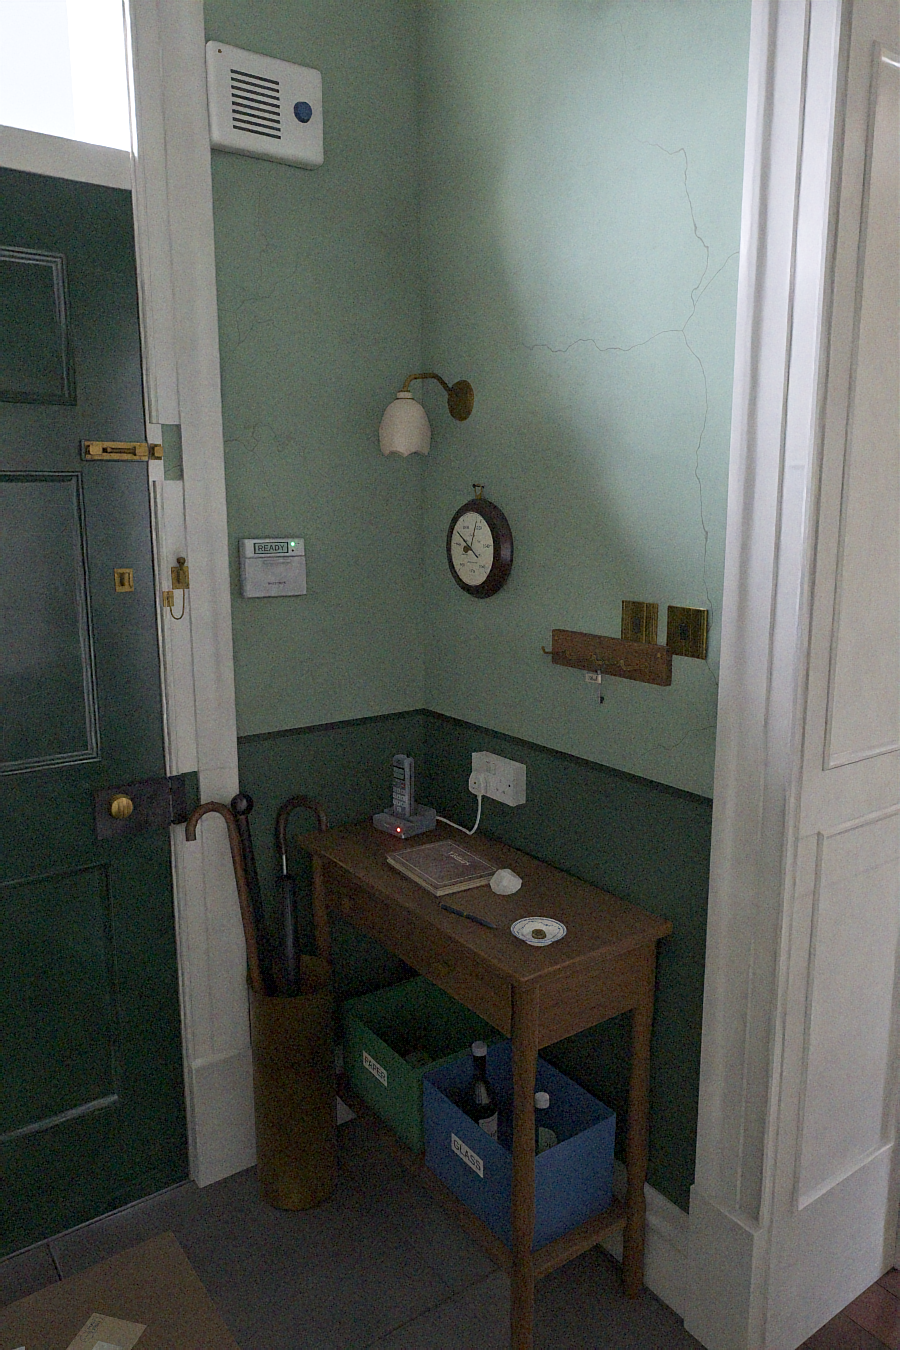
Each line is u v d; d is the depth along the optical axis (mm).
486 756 2097
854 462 1427
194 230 1828
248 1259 1926
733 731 1536
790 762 1464
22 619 1781
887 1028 1744
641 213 1610
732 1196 1657
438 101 2033
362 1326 1769
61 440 1764
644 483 1669
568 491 1831
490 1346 1726
